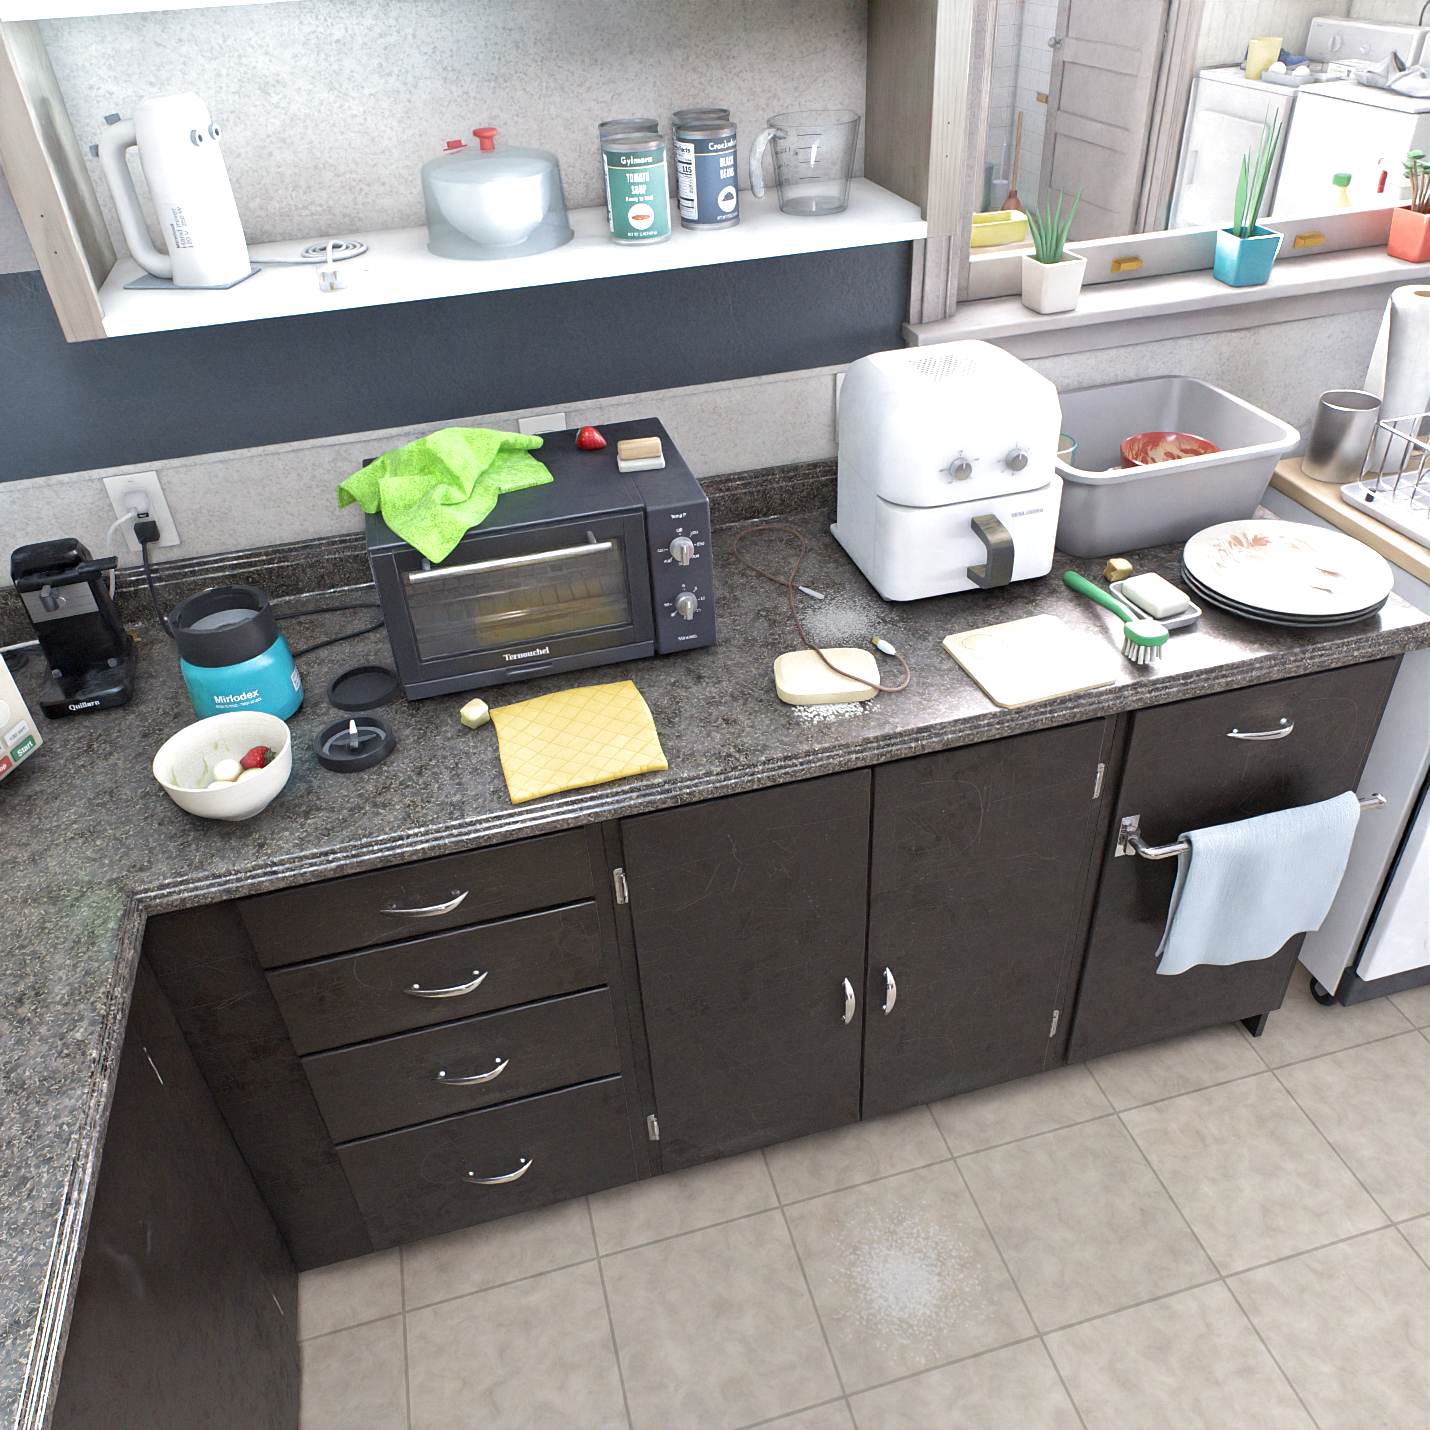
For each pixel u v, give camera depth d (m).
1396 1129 1.978
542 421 1.742
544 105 1.506
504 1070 1.615
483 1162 1.714
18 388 1.538
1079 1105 2.044
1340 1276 1.781
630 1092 1.729
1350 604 1.544
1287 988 2.231
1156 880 1.759
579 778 1.369
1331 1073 2.073
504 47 1.459
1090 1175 1.935
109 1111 1.075
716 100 1.556
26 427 1.567
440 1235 1.903
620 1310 1.790
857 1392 1.678
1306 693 1.614
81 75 1.364
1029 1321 1.747
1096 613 1.635
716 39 1.516
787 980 1.665
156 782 1.422
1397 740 1.829
